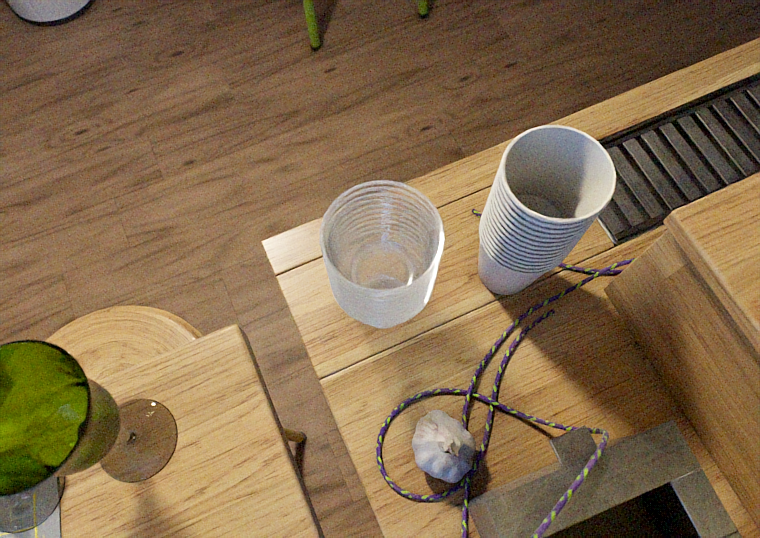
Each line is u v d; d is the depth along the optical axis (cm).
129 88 178.8
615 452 39.0
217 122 173.5
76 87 179.3
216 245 158.3
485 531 43.4
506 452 50.4
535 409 51.7
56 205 163.8
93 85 179.5
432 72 178.9
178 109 175.5
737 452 46.0
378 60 181.1
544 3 188.5
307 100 175.9
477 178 60.7
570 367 53.1
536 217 38.0
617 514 46.1
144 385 51.7
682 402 50.6
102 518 47.6
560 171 44.2
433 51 182.0
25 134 173.1
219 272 155.3
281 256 57.8
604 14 186.3
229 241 158.7
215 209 162.5
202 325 149.8
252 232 159.6
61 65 182.6
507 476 49.7
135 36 186.5
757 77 65.1
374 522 131.5
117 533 47.2
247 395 51.2
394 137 170.3
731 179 60.5
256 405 50.9
